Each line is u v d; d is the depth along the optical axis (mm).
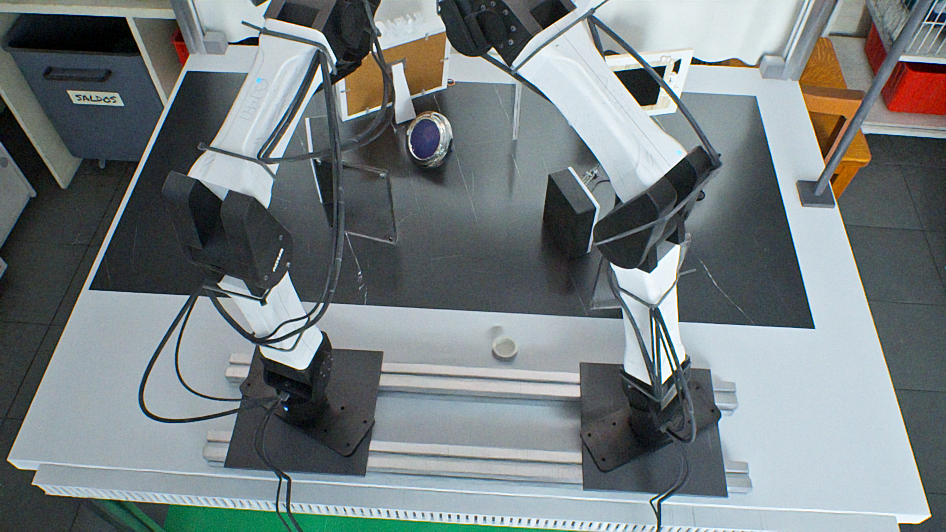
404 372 1082
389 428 1071
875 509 1003
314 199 1333
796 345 1159
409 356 1143
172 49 2074
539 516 1000
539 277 1233
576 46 689
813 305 1204
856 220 2372
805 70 2126
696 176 702
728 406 1058
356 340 1159
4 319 2124
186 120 1455
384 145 1416
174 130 1438
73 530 1767
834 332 1174
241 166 659
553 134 1437
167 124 1448
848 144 1227
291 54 690
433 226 1297
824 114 2013
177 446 1052
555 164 1389
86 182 2448
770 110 1486
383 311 1192
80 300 1200
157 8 1794
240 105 682
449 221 1304
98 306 1193
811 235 1293
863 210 2398
